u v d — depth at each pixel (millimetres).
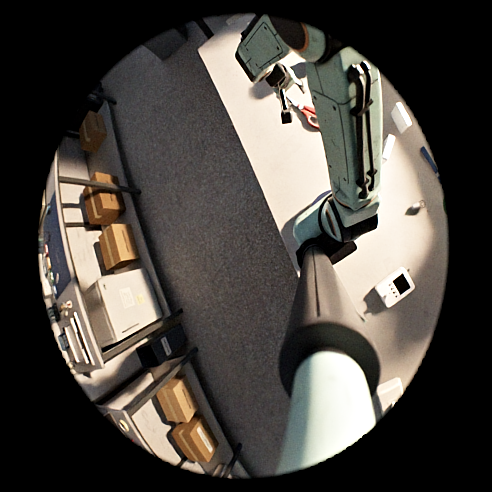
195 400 1702
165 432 1783
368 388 77
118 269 1986
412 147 480
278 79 341
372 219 279
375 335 563
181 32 1489
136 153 1943
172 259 1848
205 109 1587
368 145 158
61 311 1126
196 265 1744
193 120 1640
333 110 142
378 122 147
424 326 499
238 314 1619
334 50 96
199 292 1755
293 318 110
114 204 1746
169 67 1707
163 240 1873
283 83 360
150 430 1655
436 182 458
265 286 1507
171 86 1710
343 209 250
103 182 1701
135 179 1971
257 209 1483
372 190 207
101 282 1335
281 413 1540
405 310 524
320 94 144
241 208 1533
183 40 1564
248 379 1635
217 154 1576
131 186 2003
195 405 1677
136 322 1472
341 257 418
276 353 1516
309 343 86
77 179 1311
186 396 1632
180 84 1668
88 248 1888
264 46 173
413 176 489
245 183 1503
